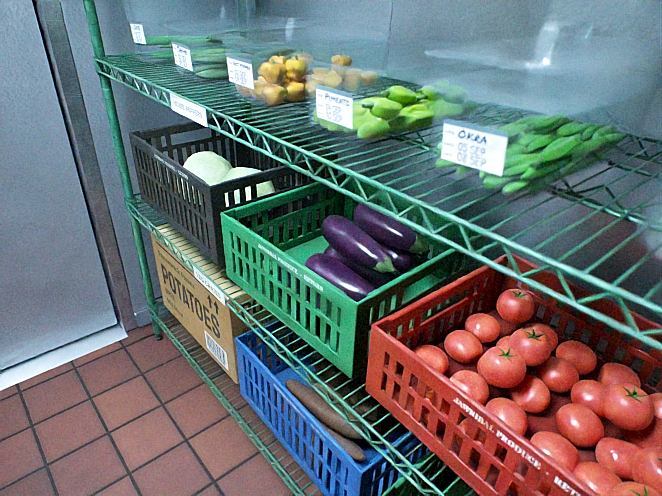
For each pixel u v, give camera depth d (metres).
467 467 0.624
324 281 0.759
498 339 0.875
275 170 1.068
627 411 0.623
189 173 1.034
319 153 1.223
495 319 0.859
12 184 1.307
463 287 0.815
